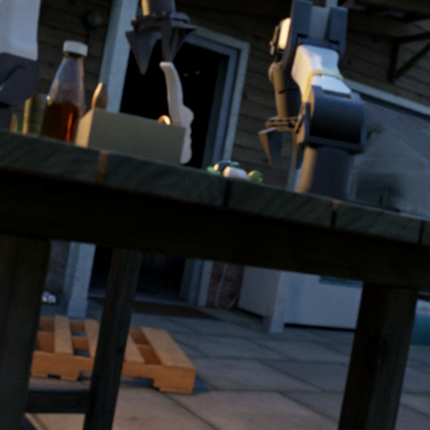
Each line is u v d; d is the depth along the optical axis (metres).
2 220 0.673
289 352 4.120
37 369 2.593
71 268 4.113
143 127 0.712
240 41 5.568
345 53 6.155
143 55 1.232
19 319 0.681
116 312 1.735
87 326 3.228
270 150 1.407
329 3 4.842
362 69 6.261
